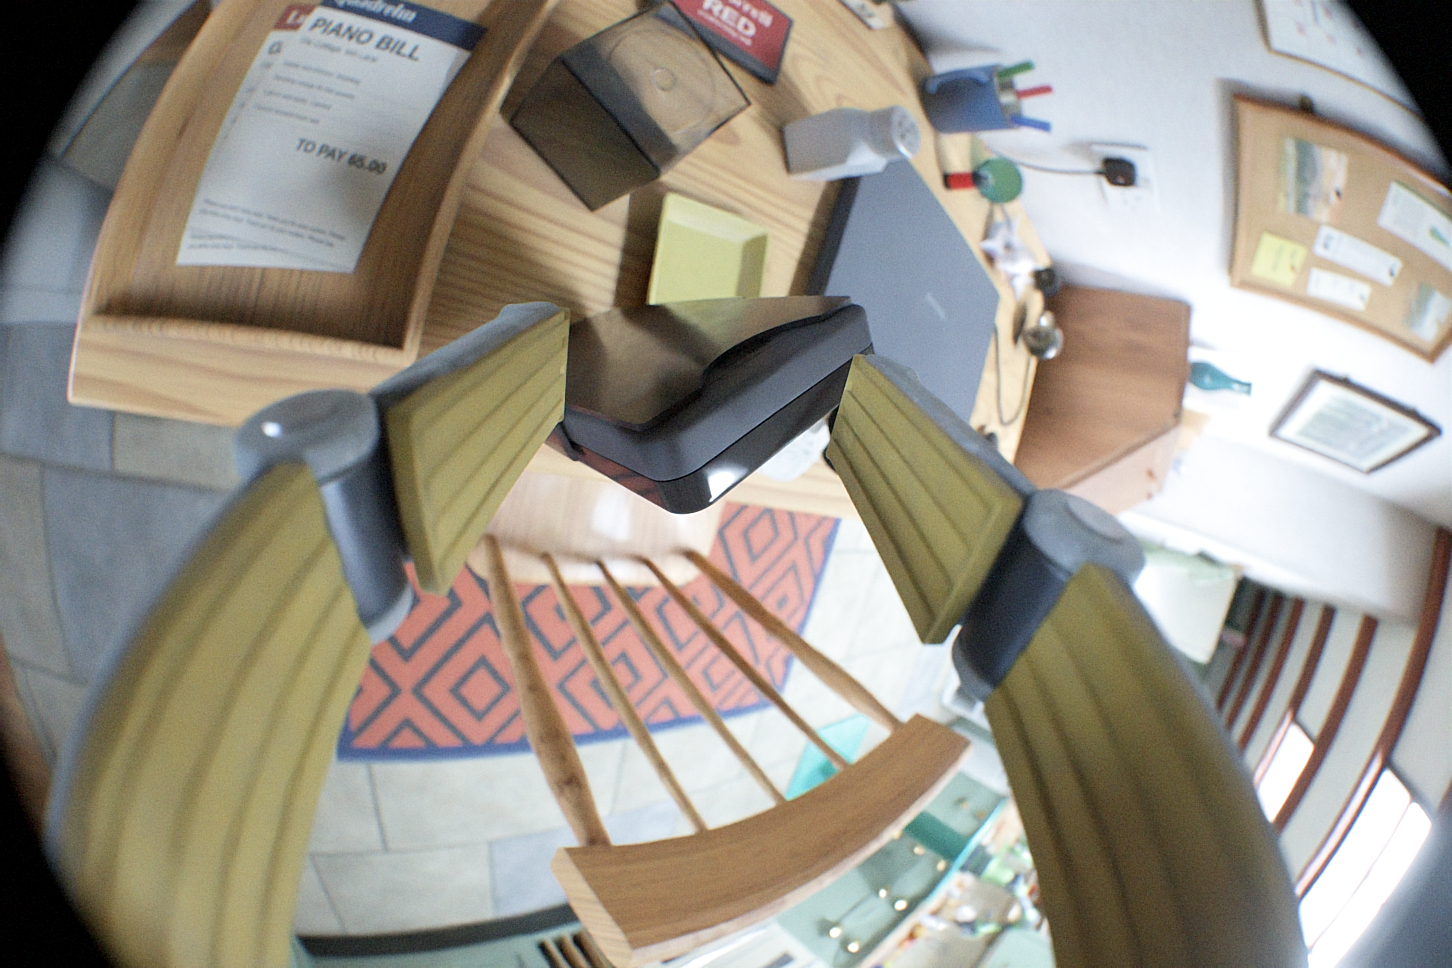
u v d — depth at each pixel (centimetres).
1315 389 50.8
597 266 25.8
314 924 70.3
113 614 35.1
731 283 31.5
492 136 19.1
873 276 37.9
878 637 225.7
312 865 72.7
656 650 51.8
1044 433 83.6
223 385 13.8
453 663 96.1
